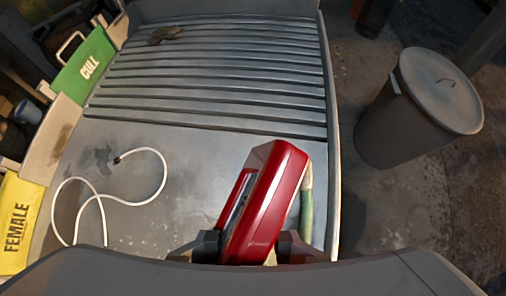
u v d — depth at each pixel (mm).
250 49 525
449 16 2116
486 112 1272
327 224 310
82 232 333
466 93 607
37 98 1400
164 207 351
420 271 56
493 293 607
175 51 564
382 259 69
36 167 344
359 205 1089
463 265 782
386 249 949
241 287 63
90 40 470
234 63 502
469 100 589
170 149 405
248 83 467
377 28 1744
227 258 96
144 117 449
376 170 1175
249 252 95
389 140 886
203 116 435
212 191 360
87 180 387
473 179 1029
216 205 348
